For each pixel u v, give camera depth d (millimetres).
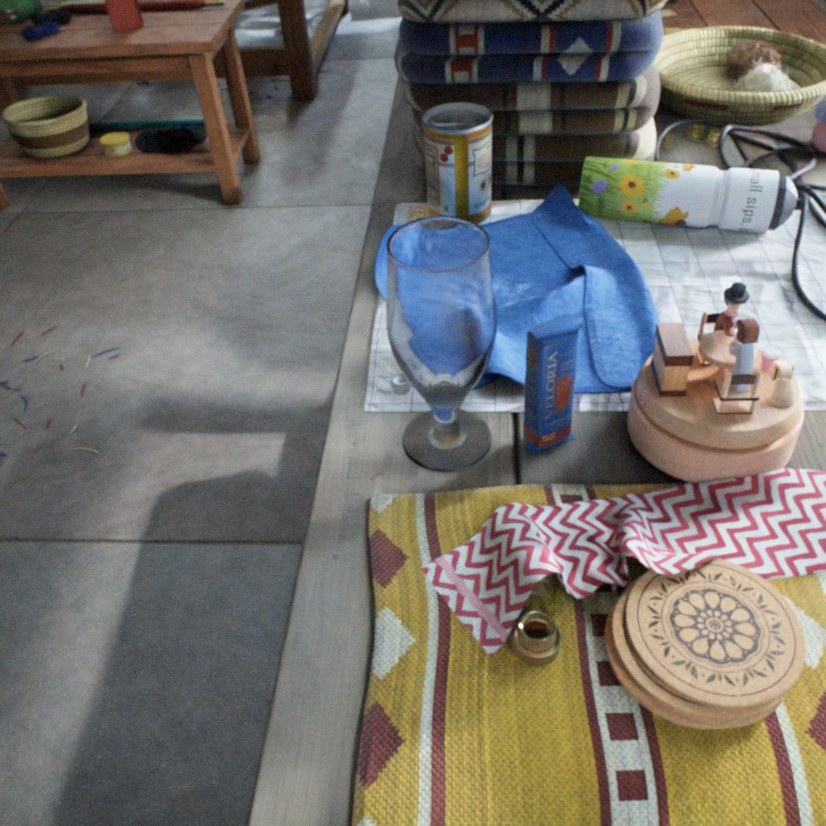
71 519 1527
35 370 1883
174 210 2442
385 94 3047
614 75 819
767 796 407
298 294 2059
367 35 3584
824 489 548
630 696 451
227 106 3048
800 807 402
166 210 2445
